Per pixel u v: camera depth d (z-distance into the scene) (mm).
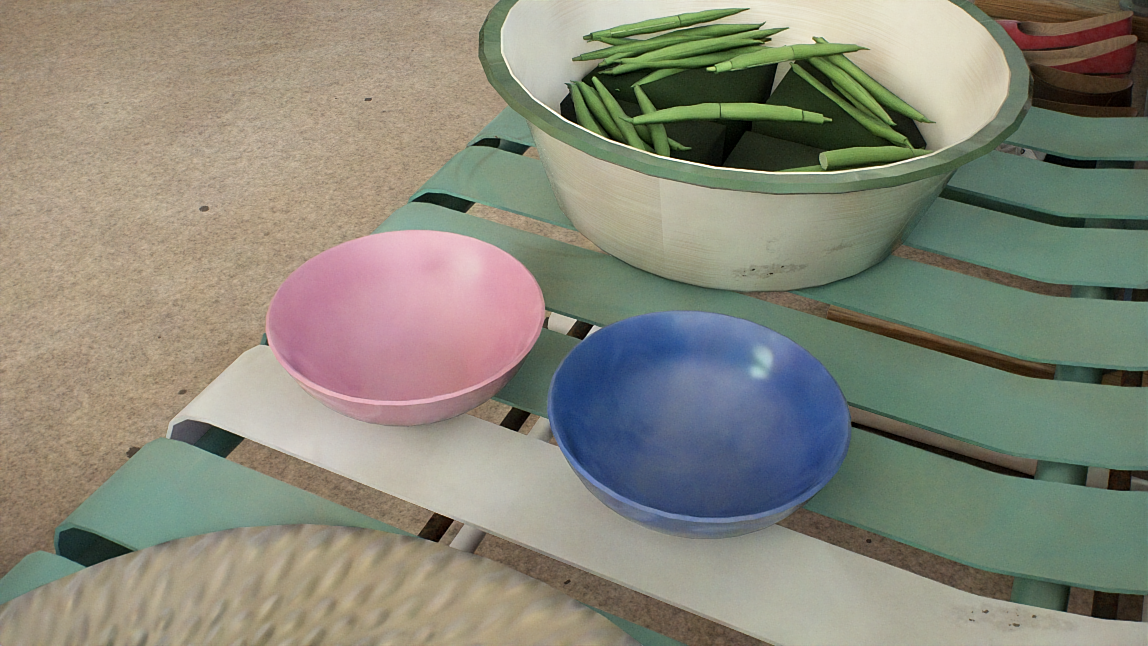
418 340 547
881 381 540
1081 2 1772
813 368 481
